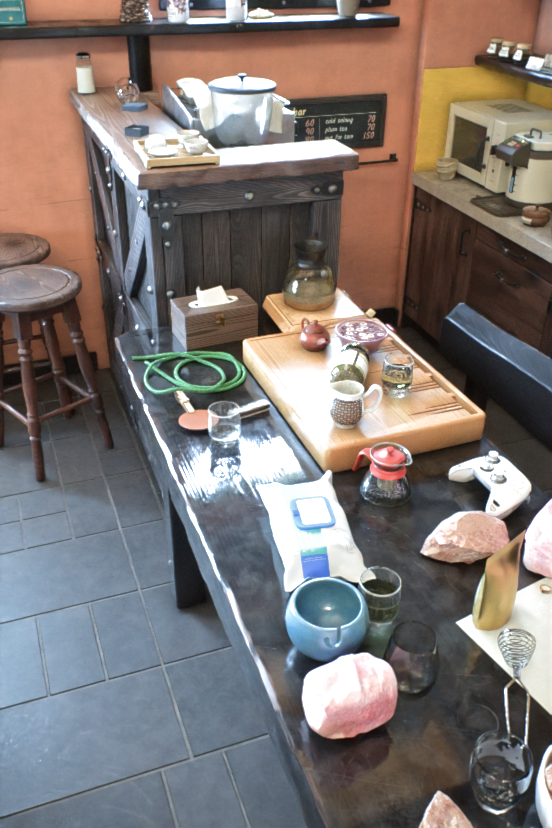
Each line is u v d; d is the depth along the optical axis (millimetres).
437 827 952
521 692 1209
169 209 2116
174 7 2773
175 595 2317
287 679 1223
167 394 1935
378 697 1096
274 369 1913
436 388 1856
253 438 1779
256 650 1270
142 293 2614
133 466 2941
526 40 3433
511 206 3137
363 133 3429
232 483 1639
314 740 1134
